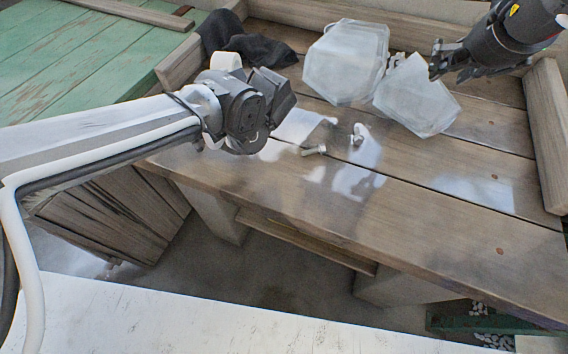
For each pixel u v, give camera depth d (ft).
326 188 1.617
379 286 2.566
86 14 2.869
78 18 2.819
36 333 0.417
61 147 0.508
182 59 2.039
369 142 1.830
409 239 1.441
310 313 3.391
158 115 0.671
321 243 2.847
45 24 2.741
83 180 0.563
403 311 3.418
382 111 2.007
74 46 2.521
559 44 2.171
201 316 1.362
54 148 0.499
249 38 2.257
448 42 2.251
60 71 2.302
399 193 1.603
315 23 2.572
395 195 1.595
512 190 1.626
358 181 1.648
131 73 2.300
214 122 0.805
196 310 1.377
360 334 1.327
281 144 1.810
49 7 2.946
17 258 0.413
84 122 0.577
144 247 3.127
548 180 1.593
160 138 0.676
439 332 3.275
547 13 0.763
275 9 2.616
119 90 2.171
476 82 2.221
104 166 0.531
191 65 2.165
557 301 1.276
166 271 3.659
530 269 1.359
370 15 2.319
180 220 3.731
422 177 1.672
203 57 2.281
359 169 1.700
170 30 2.707
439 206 1.557
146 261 3.266
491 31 0.931
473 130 1.908
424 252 1.402
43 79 2.238
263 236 3.961
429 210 1.542
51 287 1.431
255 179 1.647
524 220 1.530
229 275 3.640
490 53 0.982
